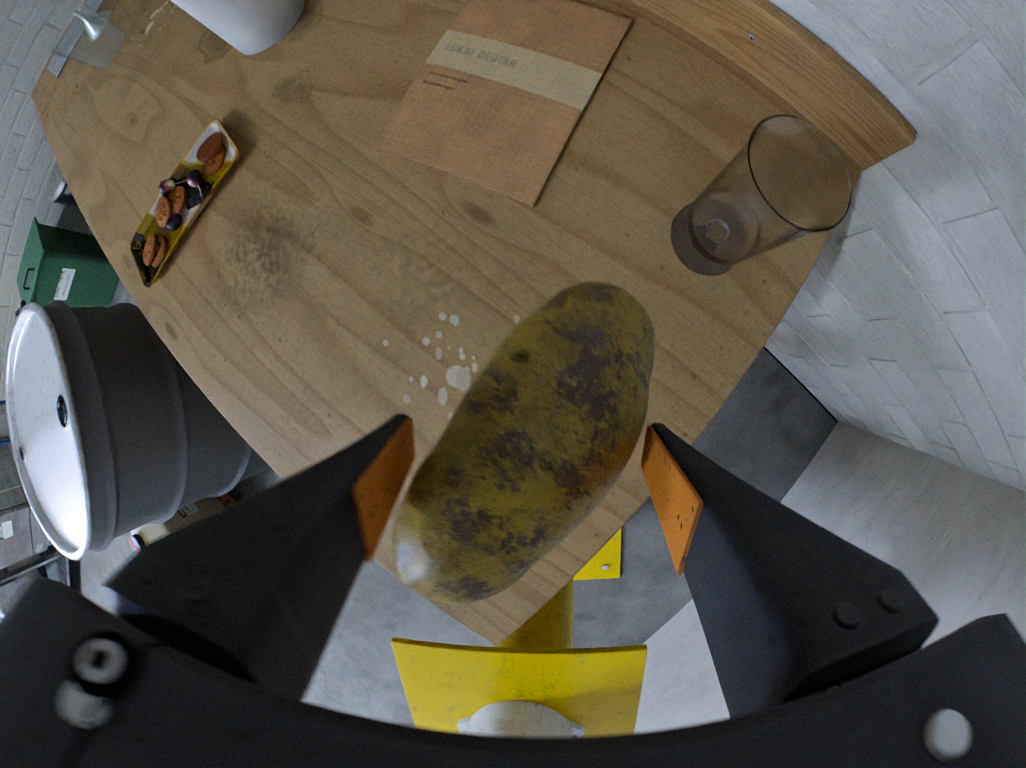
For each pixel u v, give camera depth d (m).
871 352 0.608
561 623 0.672
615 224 0.339
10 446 1.278
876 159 0.262
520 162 0.341
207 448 0.912
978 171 0.170
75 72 0.454
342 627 1.433
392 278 0.370
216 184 0.376
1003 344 0.260
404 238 0.365
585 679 0.450
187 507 1.170
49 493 0.592
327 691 1.498
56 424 0.552
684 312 0.337
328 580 0.061
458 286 0.362
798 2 0.194
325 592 0.059
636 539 1.239
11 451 1.268
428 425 0.376
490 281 0.358
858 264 0.453
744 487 0.072
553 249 0.348
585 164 0.338
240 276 0.395
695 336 0.337
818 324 0.718
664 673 1.039
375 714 1.471
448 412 0.372
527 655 0.457
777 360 1.133
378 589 1.386
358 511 0.075
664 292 0.338
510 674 0.464
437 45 0.341
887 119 0.213
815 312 0.690
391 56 0.352
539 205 0.347
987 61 0.089
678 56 0.313
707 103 0.315
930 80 0.151
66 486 0.565
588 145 0.336
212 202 0.395
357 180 0.367
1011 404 0.292
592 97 0.331
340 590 0.065
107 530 0.599
